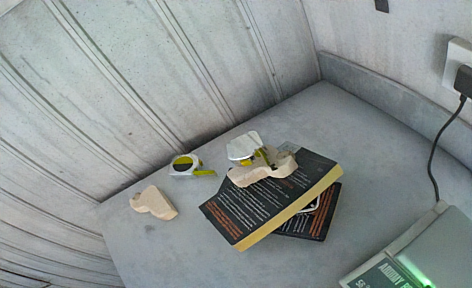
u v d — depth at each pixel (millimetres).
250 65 480
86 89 364
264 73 509
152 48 371
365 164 393
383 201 340
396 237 294
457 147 312
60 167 431
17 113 321
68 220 529
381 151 398
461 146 302
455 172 316
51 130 376
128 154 492
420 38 261
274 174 354
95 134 427
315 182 321
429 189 320
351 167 399
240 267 342
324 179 322
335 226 342
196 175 484
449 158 336
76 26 283
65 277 697
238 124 571
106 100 395
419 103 344
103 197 536
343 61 450
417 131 392
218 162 492
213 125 544
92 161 461
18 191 408
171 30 359
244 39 433
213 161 497
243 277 329
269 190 350
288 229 343
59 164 426
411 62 313
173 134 509
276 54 488
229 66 461
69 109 370
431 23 222
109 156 468
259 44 449
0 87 277
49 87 328
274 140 487
